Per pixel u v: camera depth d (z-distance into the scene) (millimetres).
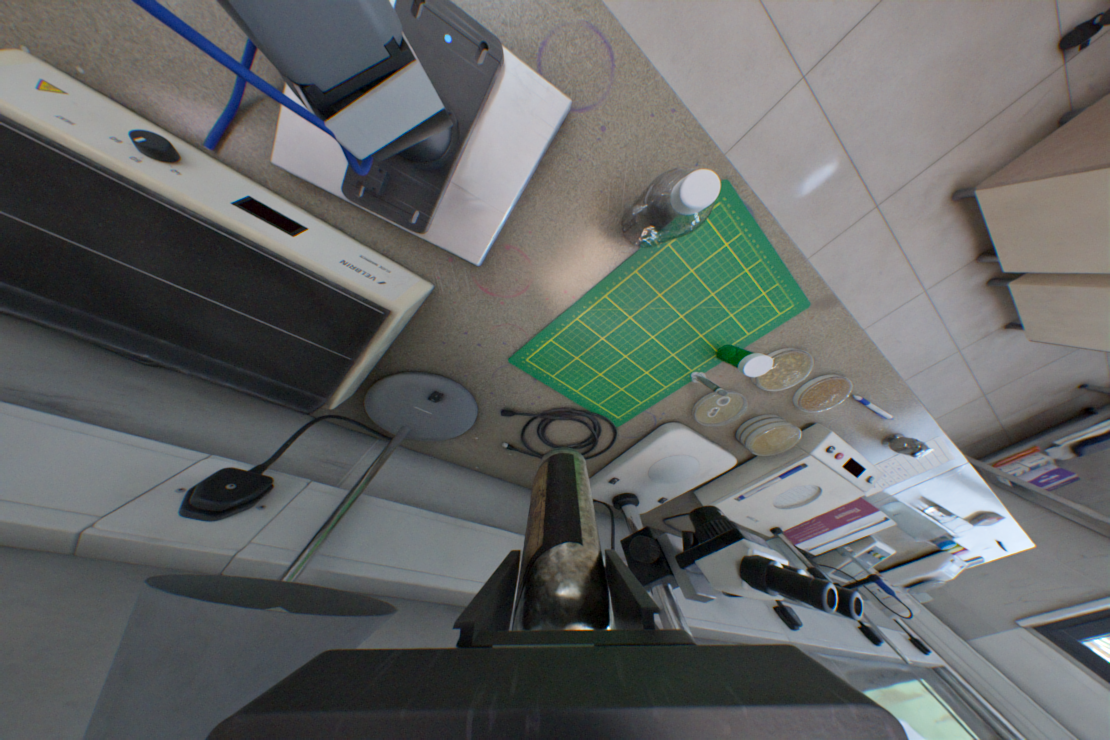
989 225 1101
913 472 700
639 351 427
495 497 527
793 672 52
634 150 294
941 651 1720
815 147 990
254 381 326
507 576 109
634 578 99
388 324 317
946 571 1005
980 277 1336
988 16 846
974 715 940
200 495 242
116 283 266
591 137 285
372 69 140
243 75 117
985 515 871
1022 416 1978
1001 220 1061
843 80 897
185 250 256
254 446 363
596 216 324
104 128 225
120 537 216
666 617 385
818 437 536
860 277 1280
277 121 258
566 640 69
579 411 475
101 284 265
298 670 53
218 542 242
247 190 264
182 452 281
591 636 70
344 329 310
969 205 1147
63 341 338
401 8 213
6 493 202
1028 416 1984
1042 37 883
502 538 409
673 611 388
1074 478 1790
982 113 979
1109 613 1615
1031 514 1922
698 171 206
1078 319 1212
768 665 54
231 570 254
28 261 250
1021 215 1010
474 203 293
